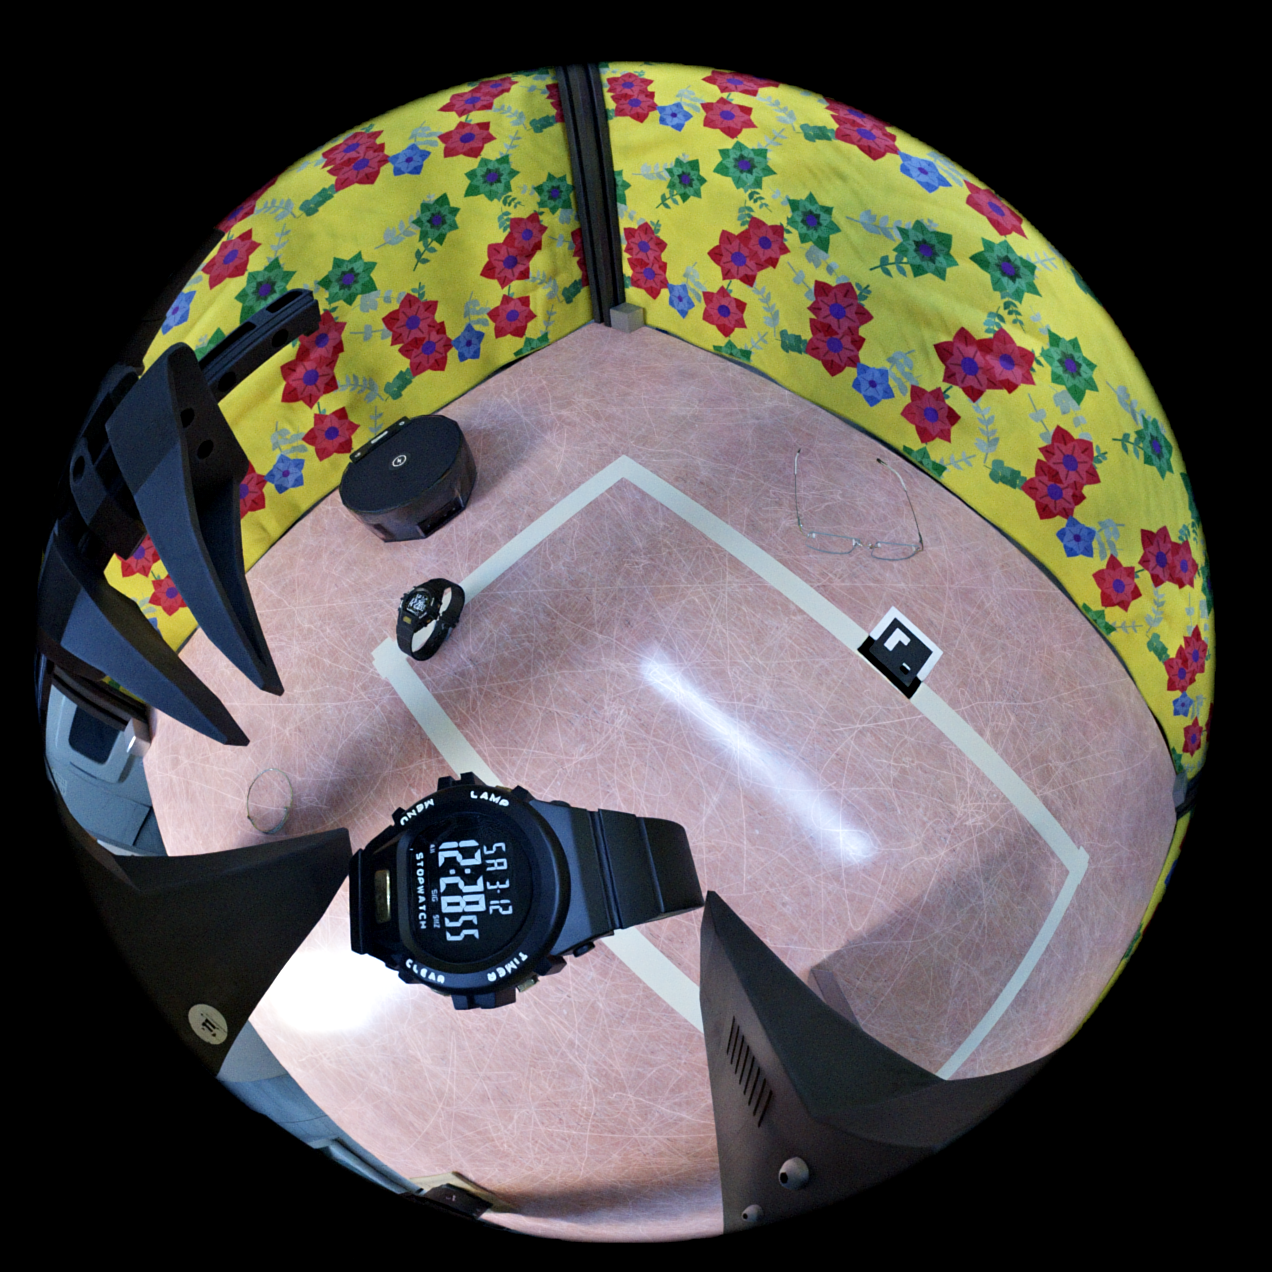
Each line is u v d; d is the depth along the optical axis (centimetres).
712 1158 21.2
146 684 5.5
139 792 111.0
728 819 33.7
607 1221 16.2
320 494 52.0
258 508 45.5
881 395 44.1
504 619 42.2
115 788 96.7
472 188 34.1
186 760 38.7
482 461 51.3
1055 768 31.4
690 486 47.0
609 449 50.2
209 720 6.2
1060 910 25.5
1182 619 21.2
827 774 34.3
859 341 40.5
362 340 41.8
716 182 33.5
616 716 37.7
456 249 40.8
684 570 42.8
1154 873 21.1
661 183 37.9
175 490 5.9
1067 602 38.1
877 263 30.8
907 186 19.5
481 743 37.6
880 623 39.1
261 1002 27.4
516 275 48.8
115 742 91.3
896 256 28.6
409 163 25.3
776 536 43.6
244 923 5.5
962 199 15.7
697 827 33.6
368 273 35.3
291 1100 72.6
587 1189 19.7
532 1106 24.7
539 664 40.1
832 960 28.3
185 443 6.2
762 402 52.2
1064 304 16.2
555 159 35.9
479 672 40.2
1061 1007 19.5
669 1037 27.1
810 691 37.2
